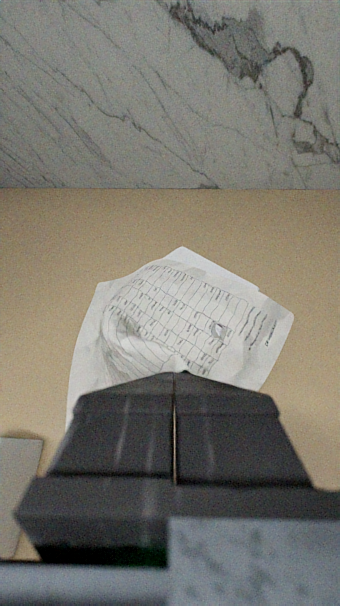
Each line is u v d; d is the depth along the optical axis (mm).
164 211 449
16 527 162
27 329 290
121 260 362
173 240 383
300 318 259
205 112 383
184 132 415
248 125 384
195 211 436
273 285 295
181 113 392
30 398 231
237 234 375
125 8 309
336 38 289
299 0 273
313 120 360
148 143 444
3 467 157
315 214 388
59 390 234
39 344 273
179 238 384
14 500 163
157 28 318
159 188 518
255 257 334
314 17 280
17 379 247
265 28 296
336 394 204
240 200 446
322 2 270
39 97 423
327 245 334
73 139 472
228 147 418
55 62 375
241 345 195
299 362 226
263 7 283
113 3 308
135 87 377
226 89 353
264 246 348
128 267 349
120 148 465
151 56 342
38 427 212
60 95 412
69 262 373
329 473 170
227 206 436
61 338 276
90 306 303
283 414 198
